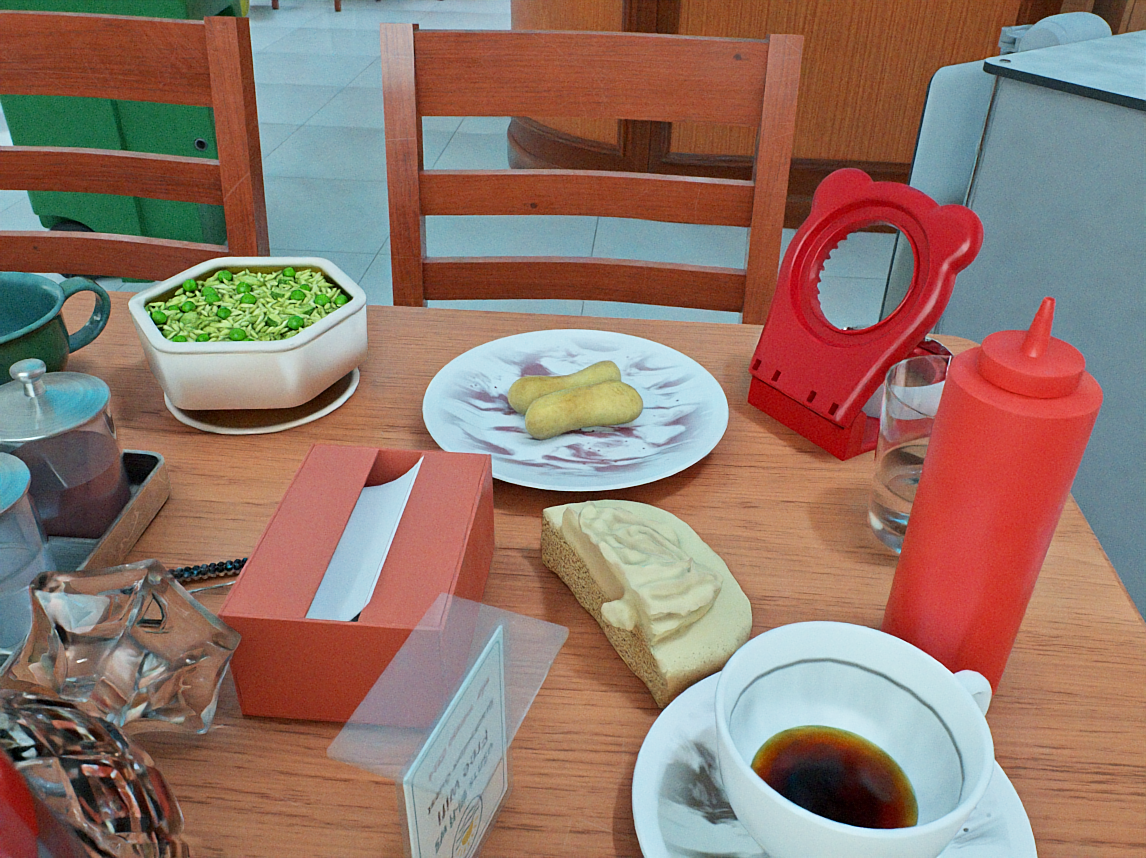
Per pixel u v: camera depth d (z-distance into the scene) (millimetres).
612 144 2940
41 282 638
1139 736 428
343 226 2911
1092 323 979
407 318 753
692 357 709
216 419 620
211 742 416
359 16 5602
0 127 3680
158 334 584
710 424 599
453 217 2989
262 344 576
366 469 482
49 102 2297
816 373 597
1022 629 482
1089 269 965
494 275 1048
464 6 5923
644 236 2889
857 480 585
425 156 3482
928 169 1145
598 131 2949
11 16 985
